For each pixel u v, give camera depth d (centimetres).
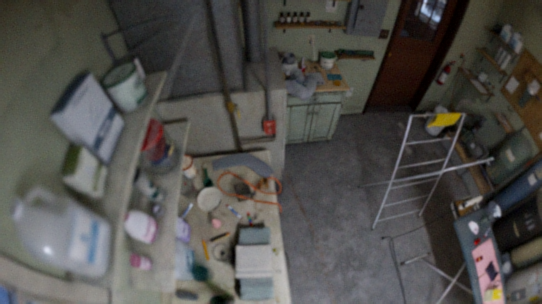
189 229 101.7
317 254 178.5
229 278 90.9
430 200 205.6
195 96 100.1
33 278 18.4
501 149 170.6
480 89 192.6
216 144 134.4
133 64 58.4
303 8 157.0
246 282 85.0
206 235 102.9
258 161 128.6
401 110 287.5
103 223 37.6
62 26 33.0
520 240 124.9
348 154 241.6
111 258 36.2
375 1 142.8
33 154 28.4
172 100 99.3
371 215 198.9
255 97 106.8
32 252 17.7
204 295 85.2
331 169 229.9
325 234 189.2
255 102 109.7
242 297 81.1
